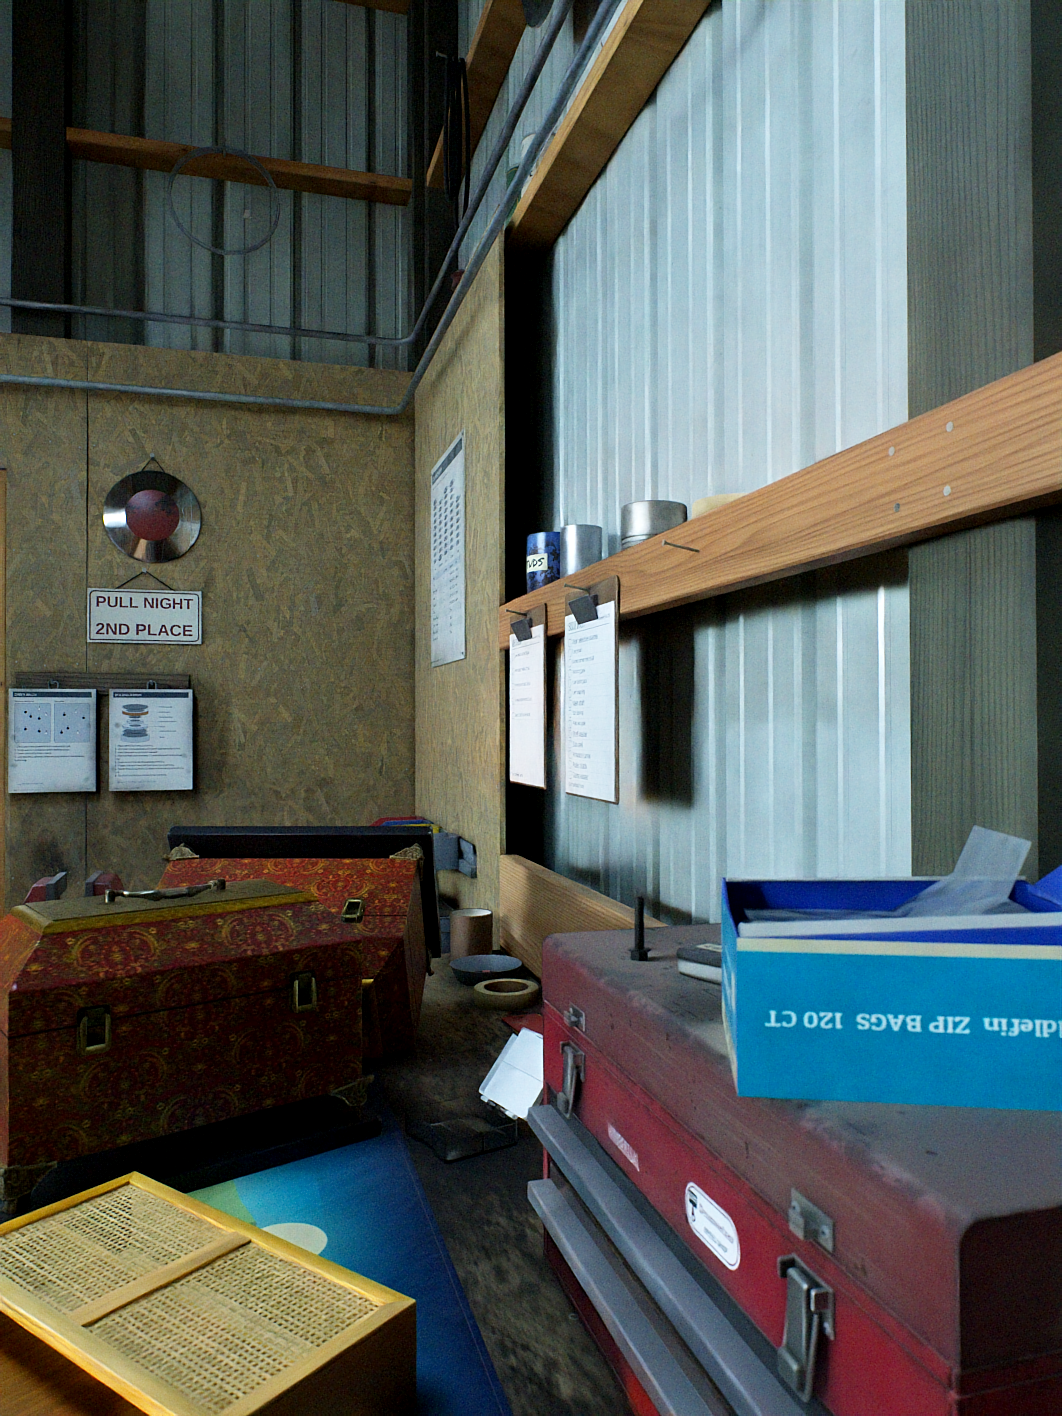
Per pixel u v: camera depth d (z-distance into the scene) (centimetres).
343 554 295.9
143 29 296.9
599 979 73.0
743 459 134.2
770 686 127.0
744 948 48.8
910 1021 47.8
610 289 181.6
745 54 133.2
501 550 203.9
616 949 80.5
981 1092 47.3
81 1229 81.6
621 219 176.4
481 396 218.8
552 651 215.0
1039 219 72.8
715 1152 54.9
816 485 91.8
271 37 305.8
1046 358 66.0
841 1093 48.1
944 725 80.7
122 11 293.6
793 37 122.2
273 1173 101.5
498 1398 67.6
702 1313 54.4
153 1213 79.4
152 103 295.6
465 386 234.2
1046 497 67.3
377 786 297.8
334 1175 101.0
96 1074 93.7
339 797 294.6
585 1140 75.8
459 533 238.3
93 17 291.3
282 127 306.0
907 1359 38.9
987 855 76.0
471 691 227.8
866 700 107.3
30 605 272.0
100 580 277.1
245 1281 69.7
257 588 288.8
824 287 115.1
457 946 188.6
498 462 204.3
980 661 76.8
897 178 102.4
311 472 293.6
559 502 210.3
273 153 305.5
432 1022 153.1
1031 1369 37.3
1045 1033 46.9
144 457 280.7
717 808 142.3
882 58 105.3
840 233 112.6
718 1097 54.6
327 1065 108.5
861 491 85.1
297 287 308.5
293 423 292.3
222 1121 109.7
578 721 153.5
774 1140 48.8
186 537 282.2
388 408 294.0
